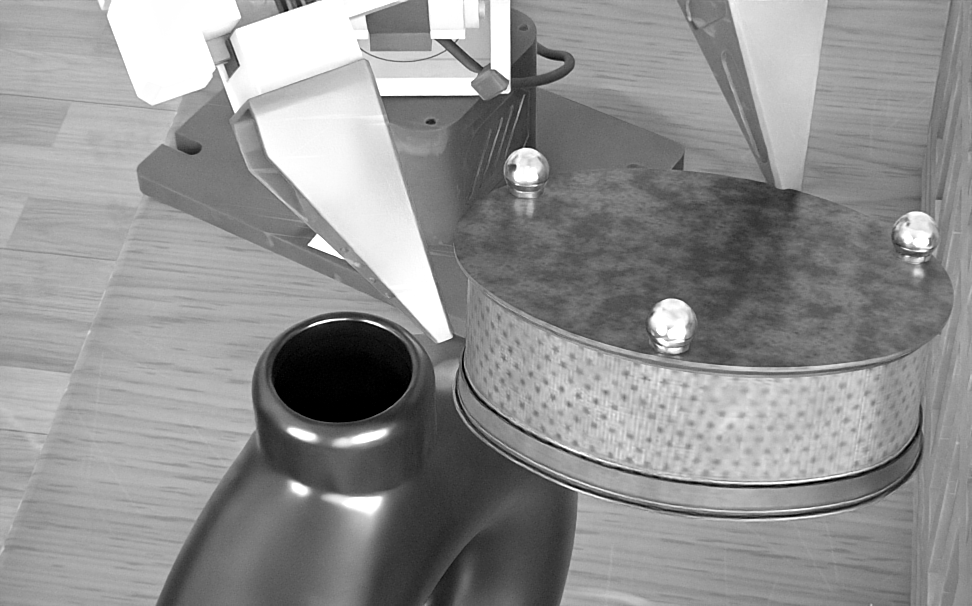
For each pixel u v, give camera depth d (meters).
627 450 0.436
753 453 0.431
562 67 0.834
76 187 1.978
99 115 2.048
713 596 0.721
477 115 0.802
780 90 0.470
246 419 0.776
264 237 0.833
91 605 0.718
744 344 0.423
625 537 0.738
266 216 0.837
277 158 0.437
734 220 0.463
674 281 0.441
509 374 0.445
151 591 0.722
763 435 0.429
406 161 0.797
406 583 0.539
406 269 0.451
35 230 1.938
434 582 0.551
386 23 0.756
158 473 0.758
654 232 0.457
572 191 0.470
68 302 1.874
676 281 0.441
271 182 0.463
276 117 0.435
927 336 0.428
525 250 0.449
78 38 2.130
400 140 0.792
